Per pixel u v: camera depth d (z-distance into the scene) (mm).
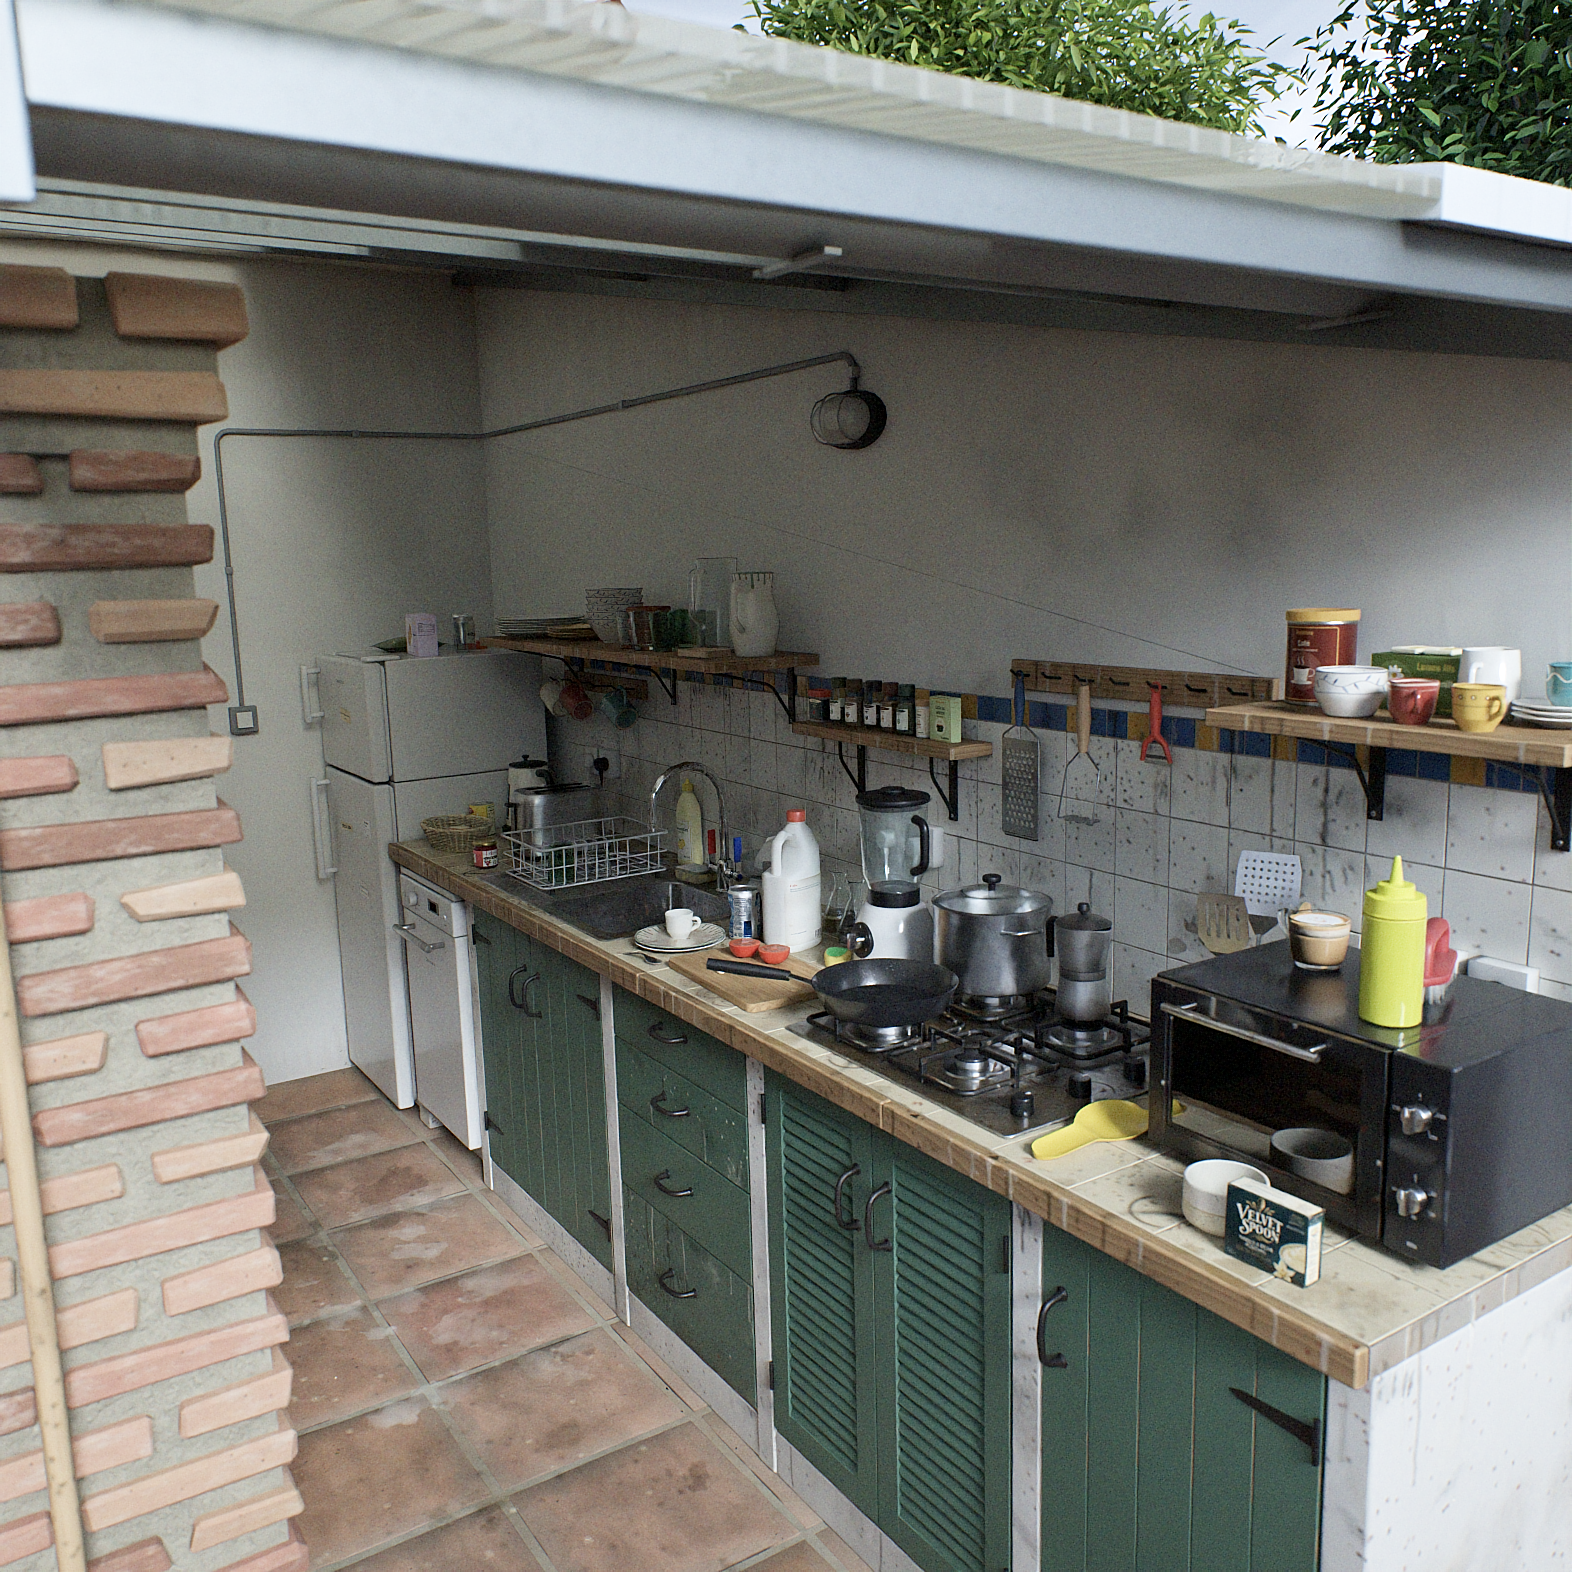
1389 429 1958
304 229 2264
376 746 4132
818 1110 2366
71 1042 1280
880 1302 2260
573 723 4404
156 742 1289
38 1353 1251
